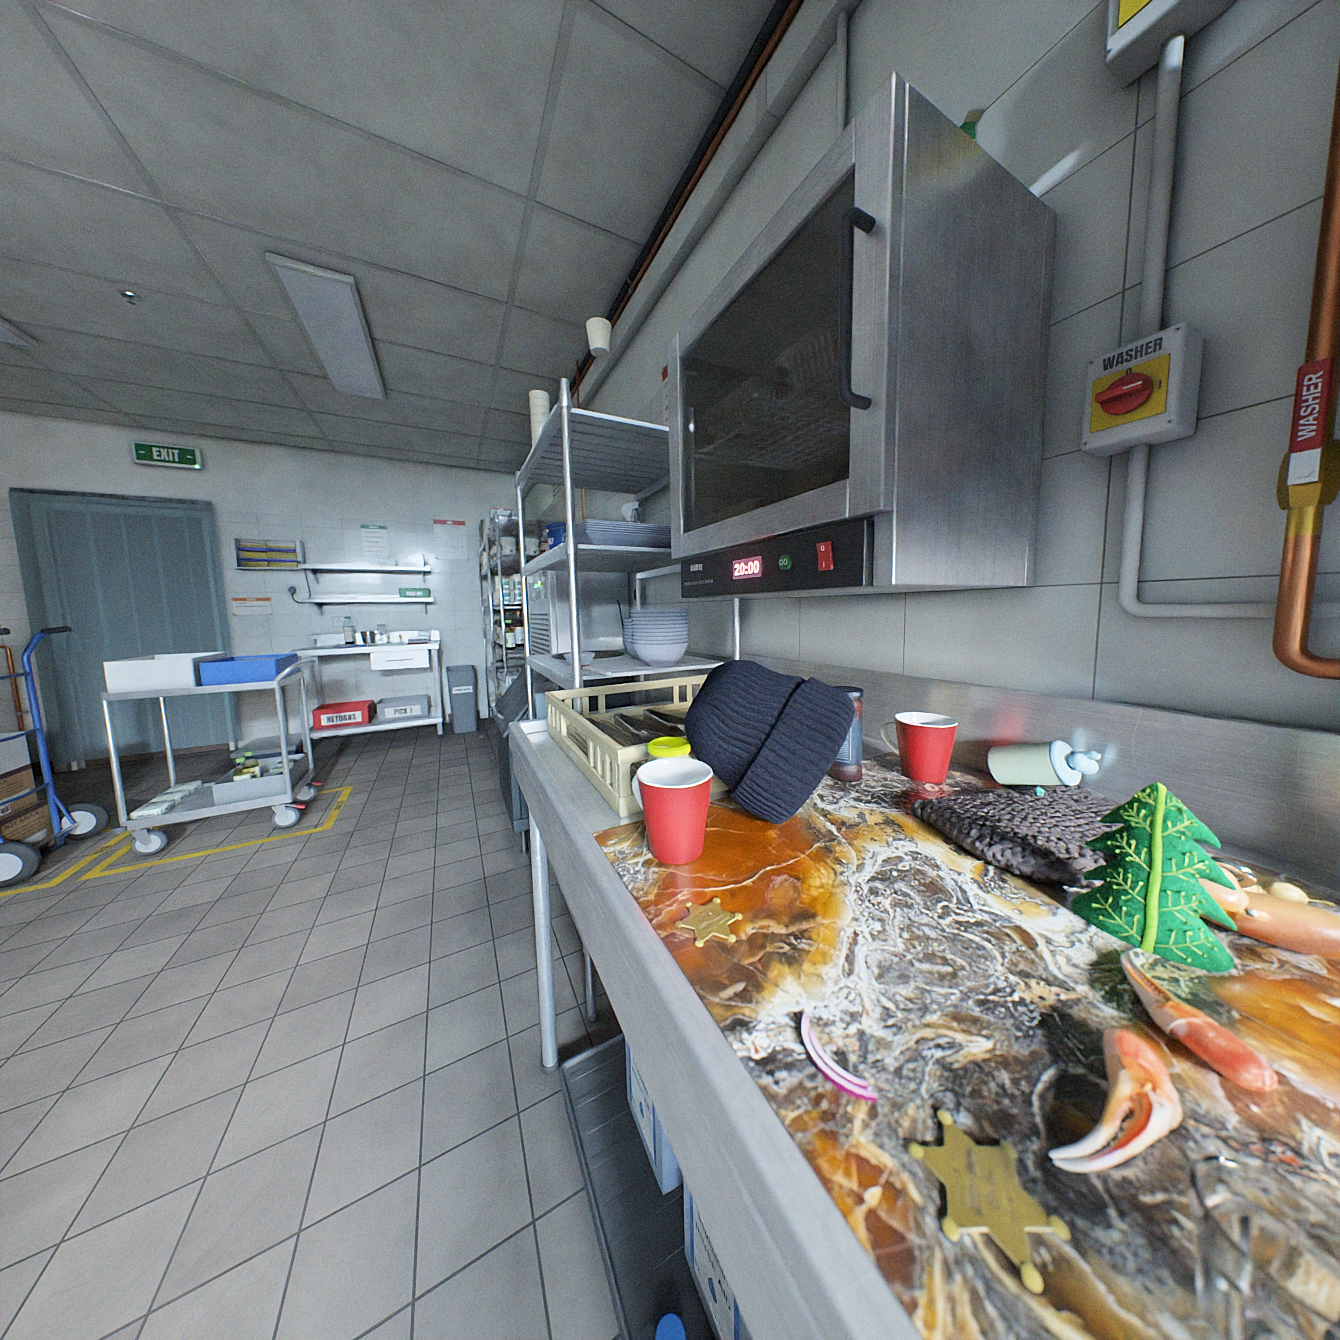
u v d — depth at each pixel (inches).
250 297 79.59
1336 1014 11.67
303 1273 29.86
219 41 44.16
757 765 19.86
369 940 60.28
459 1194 33.75
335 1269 30.02
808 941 14.60
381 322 87.17
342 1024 47.99
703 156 53.57
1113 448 22.53
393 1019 48.45
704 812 19.31
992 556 24.64
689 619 66.25
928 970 13.35
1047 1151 8.90
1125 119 22.48
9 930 63.76
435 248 69.77
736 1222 8.75
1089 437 22.49
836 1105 9.80
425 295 80.03
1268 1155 8.76
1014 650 28.41
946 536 22.41
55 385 107.82
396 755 139.04
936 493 21.73
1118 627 23.94
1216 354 20.37
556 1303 28.34
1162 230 20.93
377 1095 40.82
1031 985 12.75
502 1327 27.43
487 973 54.35
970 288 21.77
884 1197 8.27
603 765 25.91
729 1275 9.47
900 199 18.92
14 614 123.93
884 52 33.59
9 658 122.40
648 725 37.68
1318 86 17.65
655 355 70.65
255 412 124.30
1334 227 16.30
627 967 13.91
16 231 65.13
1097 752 23.88
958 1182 8.38
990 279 22.52
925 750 26.80
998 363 23.45
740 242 50.12
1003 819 19.95
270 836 89.44
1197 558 21.27
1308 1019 11.55
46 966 56.95
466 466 174.04
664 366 68.19
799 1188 7.63
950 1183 8.38
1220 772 20.07
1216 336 20.33
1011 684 28.69
